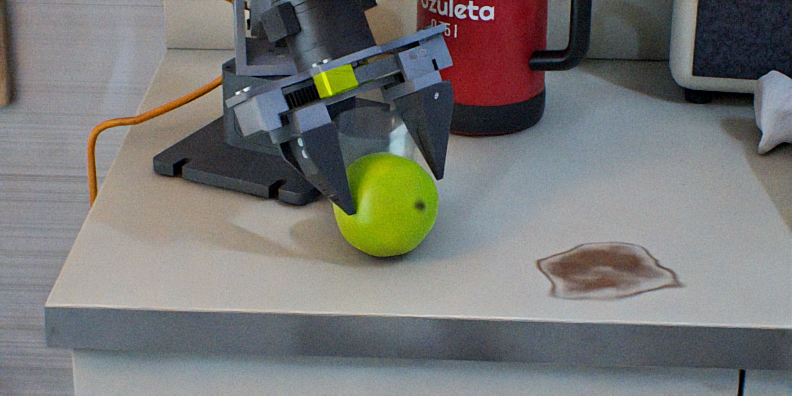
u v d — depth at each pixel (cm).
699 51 144.4
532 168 135.6
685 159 137.4
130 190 131.3
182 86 150.2
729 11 142.7
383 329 114.9
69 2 160.1
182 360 119.0
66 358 174.6
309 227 126.0
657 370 117.7
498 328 114.5
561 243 124.1
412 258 121.8
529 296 117.0
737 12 142.6
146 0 159.7
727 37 143.6
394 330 114.9
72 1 160.0
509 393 118.9
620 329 114.1
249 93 115.1
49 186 167.3
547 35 156.1
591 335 114.4
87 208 168.1
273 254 122.1
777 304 116.3
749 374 117.5
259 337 115.5
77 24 160.9
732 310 115.5
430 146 121.3
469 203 129.8
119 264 120.6
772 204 130.2
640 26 155.4
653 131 142.3
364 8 120.7
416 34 122.3
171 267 120.3
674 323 114.1
